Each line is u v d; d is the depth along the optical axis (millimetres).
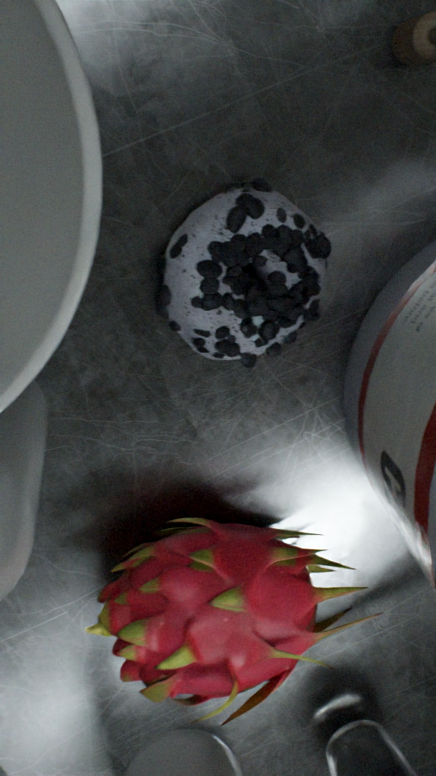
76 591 421
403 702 482
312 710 472
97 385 389
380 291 401
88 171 130
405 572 454
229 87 359
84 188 131
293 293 360
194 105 358
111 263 373
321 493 429
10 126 150
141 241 372
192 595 358
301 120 369
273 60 358
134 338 385
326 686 468
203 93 357
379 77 369
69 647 430
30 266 150
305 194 379
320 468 425
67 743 448
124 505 411
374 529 442
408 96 374
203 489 416
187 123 360
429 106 377
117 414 395
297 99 365
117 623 364
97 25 341
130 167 361
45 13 121
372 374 362
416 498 298
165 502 414
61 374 384
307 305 368
